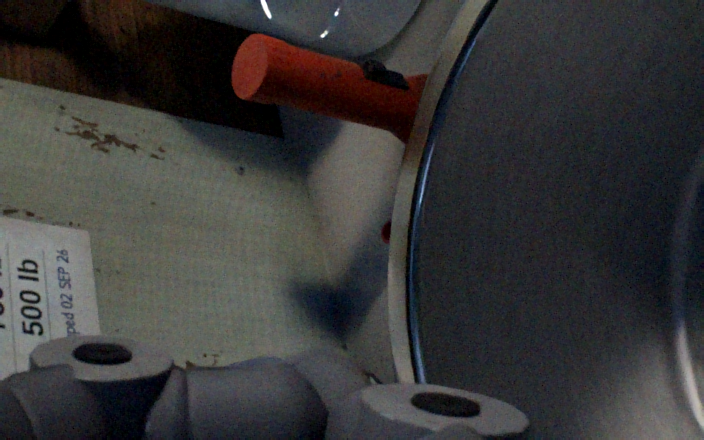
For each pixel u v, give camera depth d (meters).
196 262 0.707
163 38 0.846
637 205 0.523
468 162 0.453
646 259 0.531
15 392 0.100
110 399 0.106
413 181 0.445
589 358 0.490
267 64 0.587
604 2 0.446
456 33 0.439
